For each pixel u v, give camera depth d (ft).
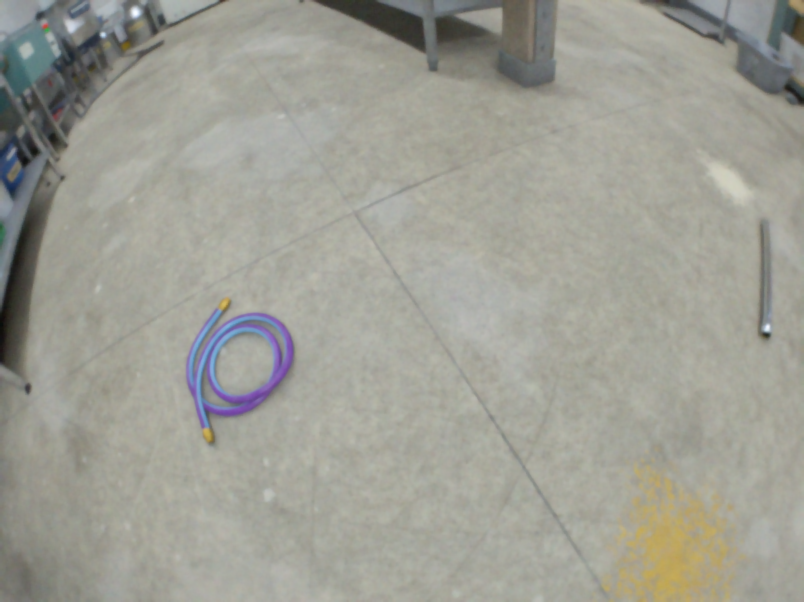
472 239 2.947
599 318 2.498
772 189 2.994
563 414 2.205
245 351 2.660
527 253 2.832
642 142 3.441
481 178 3.281
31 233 4.126
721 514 1.617
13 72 3.470
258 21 7.018
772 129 3.684
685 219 2.862
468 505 2.004
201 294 2.969
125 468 2.236
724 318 2.335
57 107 5.689
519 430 2.195
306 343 2.646
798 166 3.216
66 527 1.932
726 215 2.846
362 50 5.027
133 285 3.136
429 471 2.135
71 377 2.687
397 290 2.785
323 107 4.192
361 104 4.122
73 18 5.351
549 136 3.537
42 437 2.374
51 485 2.127
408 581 1.796
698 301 2.446
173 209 3.604
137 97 5.857
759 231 2.707
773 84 4.227
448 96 4.046
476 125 3.701
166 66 6.558
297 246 3.097
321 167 3.581
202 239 3.296
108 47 8.343
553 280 2.692
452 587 1.751
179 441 2.340
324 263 2.977
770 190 2.987
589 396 2.236
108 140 5.039
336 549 1.930
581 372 2.324
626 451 2.013
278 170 3.649
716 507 1.655
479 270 2.799
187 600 1.721
